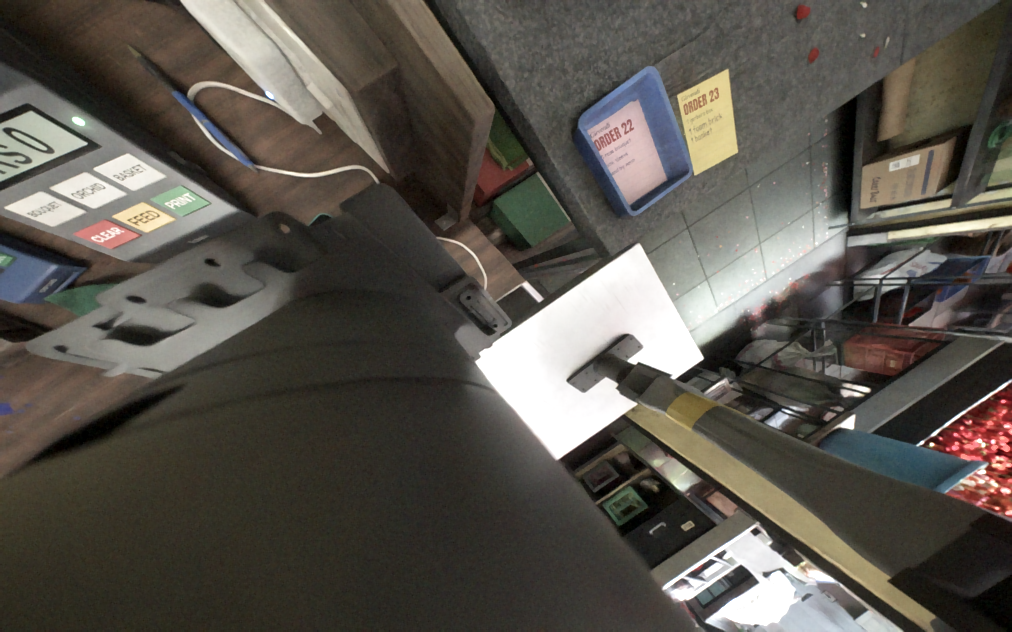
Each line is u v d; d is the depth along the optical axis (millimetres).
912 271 1787
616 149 281
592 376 425
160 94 201
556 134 263
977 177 1125
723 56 279
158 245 217
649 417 1262
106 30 182
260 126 224
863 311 2030
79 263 227
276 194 246
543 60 234
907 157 1178
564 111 256
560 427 473
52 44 178
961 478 716
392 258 60
